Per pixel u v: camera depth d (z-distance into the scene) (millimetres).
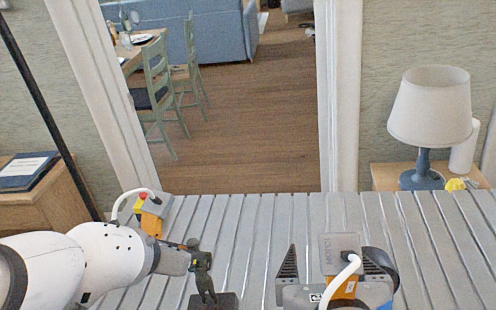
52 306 322
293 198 1042
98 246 403
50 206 1432
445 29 1167
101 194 1716
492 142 1334
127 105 1533
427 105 1038
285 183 2523
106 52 1404
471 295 731
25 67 703
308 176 2556
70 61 1340
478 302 718
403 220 935
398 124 1122
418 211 954
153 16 4585
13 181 1373
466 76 1078
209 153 2985
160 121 2775
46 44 1341
